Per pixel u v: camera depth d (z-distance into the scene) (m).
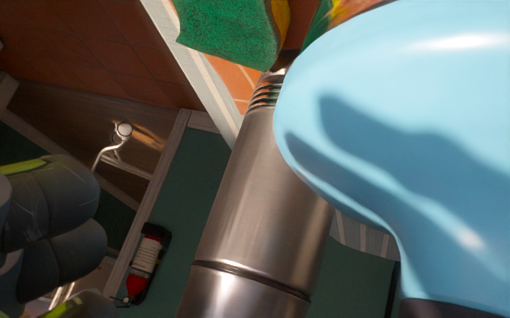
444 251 0.117
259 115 0.310
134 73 2.589
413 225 0.125
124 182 5.340
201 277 0.278
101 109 3.302
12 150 4.161
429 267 0.119
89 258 0.100
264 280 0.266
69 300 0.109
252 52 0.294
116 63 2.546
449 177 0.109
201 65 0.390
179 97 2.693
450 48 0.089
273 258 0.271
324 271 2.292
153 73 2.513
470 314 0.110
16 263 0.089
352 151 0.120
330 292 2.249
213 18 0.276
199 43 0.303
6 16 2.457
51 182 0.081
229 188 0.297
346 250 2.311
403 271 0.130
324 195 0.161
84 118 3.611
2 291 0.088
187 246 2.482
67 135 4.218
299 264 0.277
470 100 0.092
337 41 0.109
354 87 0.105
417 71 0.094
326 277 2.279
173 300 2.385
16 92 3.541
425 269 0.120
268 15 0.258
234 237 0.277
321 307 2.231
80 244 0.098
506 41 0.085
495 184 0.105
